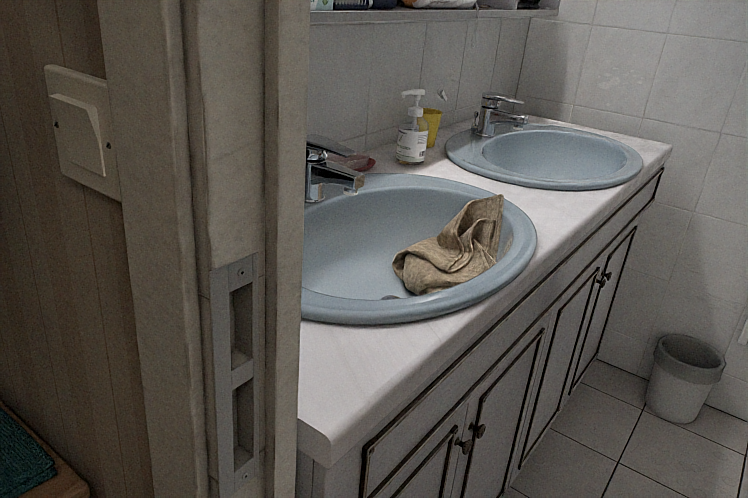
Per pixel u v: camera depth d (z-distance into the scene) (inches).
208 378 15.11
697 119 68.71
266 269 15.04
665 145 66.68
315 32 44.93
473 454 42.45
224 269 13.86
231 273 14.10
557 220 42.88
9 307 22.49
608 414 74.88
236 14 11.84
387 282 42.86
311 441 22.12
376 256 44.70
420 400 27.75
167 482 17.60
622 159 59.99
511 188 48.67
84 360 19.71
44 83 15.49
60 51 14.52
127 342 17.33
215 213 13.10
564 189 49.00
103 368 18.97
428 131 56.95
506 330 36.80
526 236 38.34
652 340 80.06
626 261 73.37
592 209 45.61
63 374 21.27
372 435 25.03
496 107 60.33
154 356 15.60
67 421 22.54
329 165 39.27
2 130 17.94
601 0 70.94
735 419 76.13
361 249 44.16
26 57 15.63
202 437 15.94
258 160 13.66
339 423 22.07
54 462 21.88
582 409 75.34
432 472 35.78
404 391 25.45
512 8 60.17
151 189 13.18
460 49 64.20
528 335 41.87
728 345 74.46
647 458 68.44
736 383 75.26
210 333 14.38
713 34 65.30
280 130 13.26
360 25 49.02
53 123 15.20
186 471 16.58
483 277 32.57
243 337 15.87
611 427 72.72
